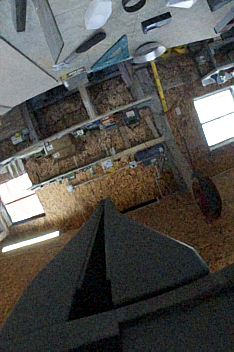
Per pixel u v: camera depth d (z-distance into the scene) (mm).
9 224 3520
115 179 3311
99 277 53
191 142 3214
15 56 434
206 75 2713
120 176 3303
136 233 57
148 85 3061
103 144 3242
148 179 3300
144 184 3312
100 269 57
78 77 726
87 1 357
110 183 3321
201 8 531
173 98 3135
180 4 427
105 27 493
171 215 2582
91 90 3147
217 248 1558
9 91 617
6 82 544
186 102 3137
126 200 3350
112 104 3168
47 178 3312
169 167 3233
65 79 724
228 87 3076
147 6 446
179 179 3229
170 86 3083
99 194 3347
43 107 3130
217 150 3219
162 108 3100
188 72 3074
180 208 2671
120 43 618
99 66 753
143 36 632
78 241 65
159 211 2860
